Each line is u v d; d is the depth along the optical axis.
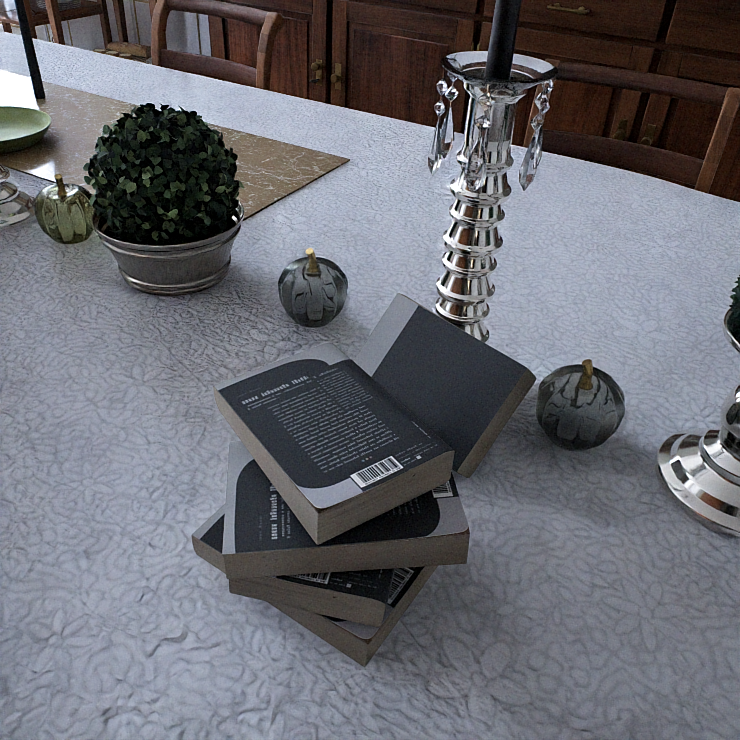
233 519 0.481
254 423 0.518
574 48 2.250
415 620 0.524
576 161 1.315
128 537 0.574
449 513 0.486
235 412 0.529
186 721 0.457
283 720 0.460
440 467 0.495
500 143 0.590
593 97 2.298
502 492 0.633
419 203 1.136
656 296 0.929
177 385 0.735
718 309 0.909
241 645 0.502
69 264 0.929
